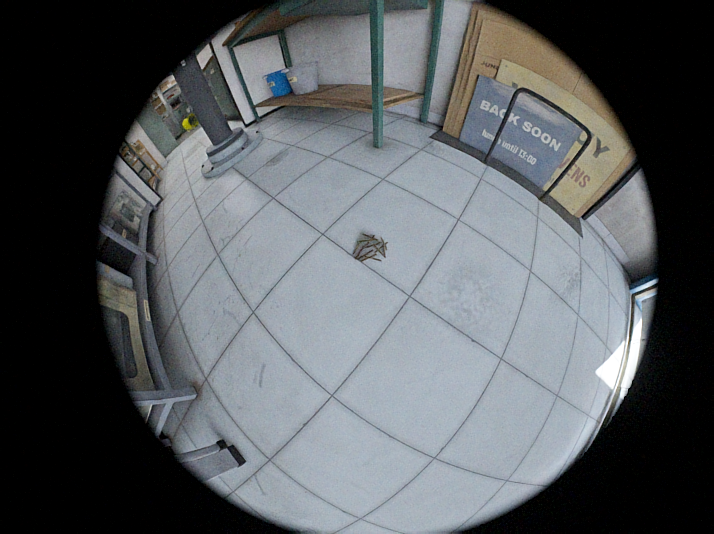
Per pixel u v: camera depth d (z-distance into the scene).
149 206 0.592
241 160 0.778
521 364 0.337
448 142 0.762
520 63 0.282
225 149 0.708
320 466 0.240
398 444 0.275
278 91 0.873
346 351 0.379
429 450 0.262
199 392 0.286
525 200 0.596
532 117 0.438
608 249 0.493
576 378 0.277
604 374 0.241
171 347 0.333
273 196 0.602
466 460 0.235
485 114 0.583
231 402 0.295
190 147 1.271
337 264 0.473
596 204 0.462
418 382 0.344
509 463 0.201
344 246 0.496
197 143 1.262
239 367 0.344
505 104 0.480
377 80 0.424
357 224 0.528
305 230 0.524
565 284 0.426
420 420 0.302
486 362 0.353
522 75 0.321
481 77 0.445
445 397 0.324
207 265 0.477
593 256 0.474
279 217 0.552
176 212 0.641
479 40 0.296
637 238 0.289
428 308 0.420
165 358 0.308
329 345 0.384
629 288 0.371
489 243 0.498
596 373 0.257
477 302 0.421
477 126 0.658
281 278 0.457
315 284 0.449
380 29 0.245
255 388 0.324
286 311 0.418
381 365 0.365
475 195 0.589
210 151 0.663
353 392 0.337
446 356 0.368
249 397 0.310
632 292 0.346
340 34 0.536
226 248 0.505
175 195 0.737
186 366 0.316
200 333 0.372
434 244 0.496
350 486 0.212
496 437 0.254
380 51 0.323
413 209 0.552
